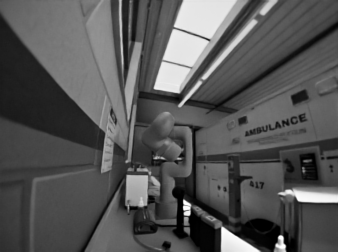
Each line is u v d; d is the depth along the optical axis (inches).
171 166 24.41
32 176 3.65
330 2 39.63
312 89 41.99
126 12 32.09
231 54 95.80
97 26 7.65
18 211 2.70
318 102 39.68
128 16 33.47
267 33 71.04
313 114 41.65
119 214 21.41
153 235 15.41
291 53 83.28
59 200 5.35
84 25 6.06
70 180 6.74
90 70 8.33
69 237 5.84
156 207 22.49
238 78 125.60
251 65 105.44
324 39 62.29
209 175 116.57
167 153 17.79
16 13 1.98
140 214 18.41
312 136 41.57
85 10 5.54
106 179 17.53
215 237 10.53
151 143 17.08
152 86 147.77
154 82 139.04
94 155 11.59
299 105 47.85
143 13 50.93
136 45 66.78
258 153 68.91
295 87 49.67
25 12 2.23
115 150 24.99
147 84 142.78
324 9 44.34
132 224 18.14
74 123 7.04
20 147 3.02
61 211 5.42
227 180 91.95
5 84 2.27
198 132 148.26
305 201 20.32
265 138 65.42
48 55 3.80
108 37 10.75
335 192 20.49
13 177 2.76
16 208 2.64
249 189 70.96
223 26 76.06
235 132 90.31
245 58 97.17
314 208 18.97
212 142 118.49
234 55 95.53
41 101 3.92
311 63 87.16
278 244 7.65
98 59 9.47
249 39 78.37
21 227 2.72
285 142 53.62
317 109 40.07
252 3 52.84
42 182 4.15
